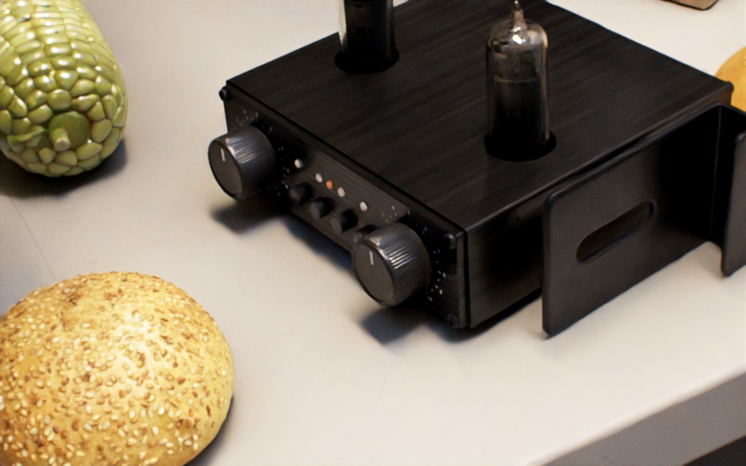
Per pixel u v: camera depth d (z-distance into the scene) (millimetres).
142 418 373
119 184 507
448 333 430
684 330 424
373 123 452
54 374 375
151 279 409
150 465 376
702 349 416
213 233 479
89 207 497
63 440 371
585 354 418
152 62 578
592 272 424
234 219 485
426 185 422
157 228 484
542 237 403
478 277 415
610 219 418
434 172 428
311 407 407
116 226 486
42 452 372
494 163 429
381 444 393
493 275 419
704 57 553
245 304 447
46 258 474
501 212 410
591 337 424
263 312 443
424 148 439
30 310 395
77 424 370
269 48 581
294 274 458
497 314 435
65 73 483
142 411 372
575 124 444
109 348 378
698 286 440
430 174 427
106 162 519
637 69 469
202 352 388
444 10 511
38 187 509
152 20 608
